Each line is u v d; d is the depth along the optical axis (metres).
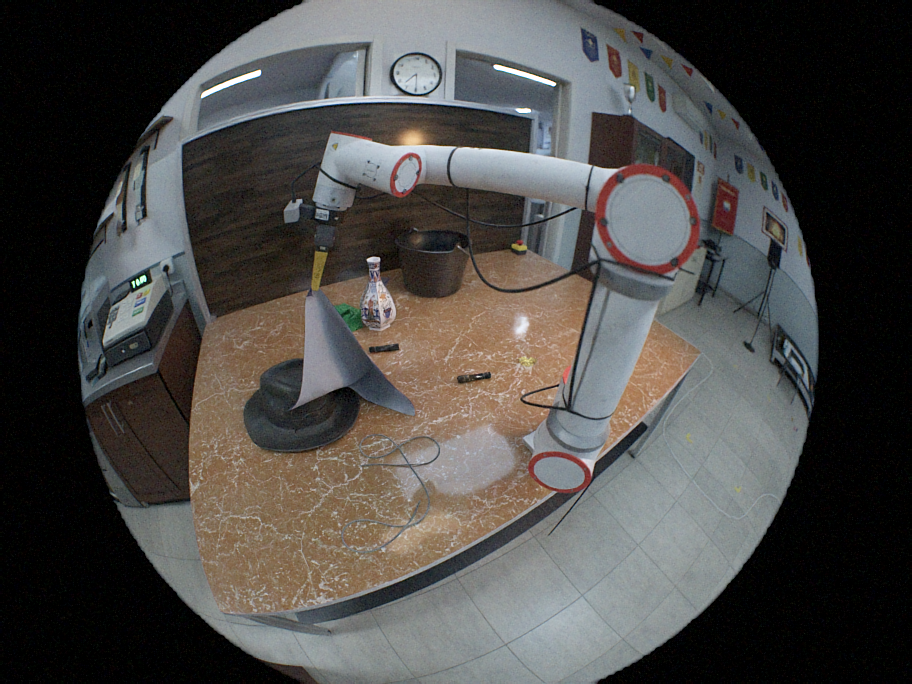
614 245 0.281
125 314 0.681
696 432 1.636
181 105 0.563
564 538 1.189
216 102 2.059
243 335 1.089
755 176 2.286
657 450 1.562
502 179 0.451
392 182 0.433
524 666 0.650
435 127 1.273
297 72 2.216
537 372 0.975
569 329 1.189
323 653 0.649
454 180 0.496
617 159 1.666
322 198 0.492
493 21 1.007
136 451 0.771
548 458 0.485
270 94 2.854
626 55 1.374
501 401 0.871
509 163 0.433
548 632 0.797
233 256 1.115
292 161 1.046
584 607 0.874
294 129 0.966
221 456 0.638
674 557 0.963
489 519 0.583
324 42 0.796
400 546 0.526
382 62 1.011
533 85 2.752
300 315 1.218
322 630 0.718
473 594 0.988
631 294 0.304
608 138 1.648
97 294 0.581
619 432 0.767
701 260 2.927
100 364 0.587
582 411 0.423
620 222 0.265
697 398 1.908
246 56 0.620
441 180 0.509
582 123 1.685
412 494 0.629
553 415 0.491
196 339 1.212
